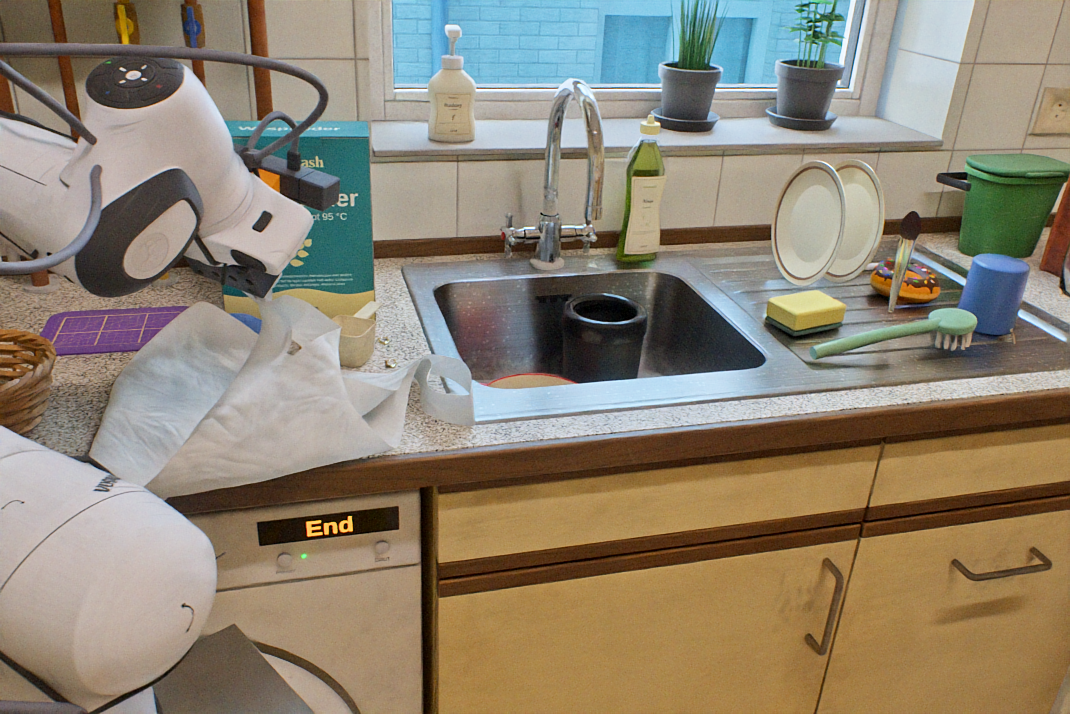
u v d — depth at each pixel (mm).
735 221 1587
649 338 1485
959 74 1572
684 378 1109
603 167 1177
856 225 1402
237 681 870
